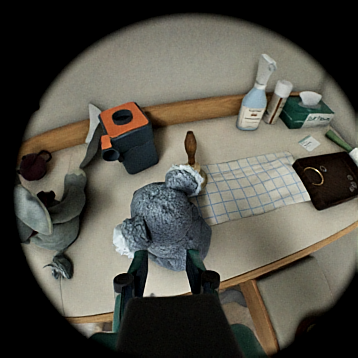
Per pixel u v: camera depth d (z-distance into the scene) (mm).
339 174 458
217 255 341
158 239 215
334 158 489
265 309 678
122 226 181
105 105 450
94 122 448
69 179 378
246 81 511
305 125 560
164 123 538
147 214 195
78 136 474
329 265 761
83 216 376
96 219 374
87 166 455
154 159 436
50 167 453
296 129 566
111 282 307
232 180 438
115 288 101
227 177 443
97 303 284
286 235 365
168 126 549
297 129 567
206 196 411
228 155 487
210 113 555
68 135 458
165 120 529
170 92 479
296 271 715
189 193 245
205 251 301
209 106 530
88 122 454
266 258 338
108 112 372
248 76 496
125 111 362
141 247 188
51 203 310
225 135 532
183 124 556
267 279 702
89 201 398
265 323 724
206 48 394
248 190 423
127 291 96
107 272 316
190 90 492
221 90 519
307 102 533
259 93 436
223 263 333
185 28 337
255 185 431
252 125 529
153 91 461
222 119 576
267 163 472
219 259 337
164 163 465
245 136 533
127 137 341
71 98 395
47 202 297
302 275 705
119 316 76
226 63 443
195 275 121
